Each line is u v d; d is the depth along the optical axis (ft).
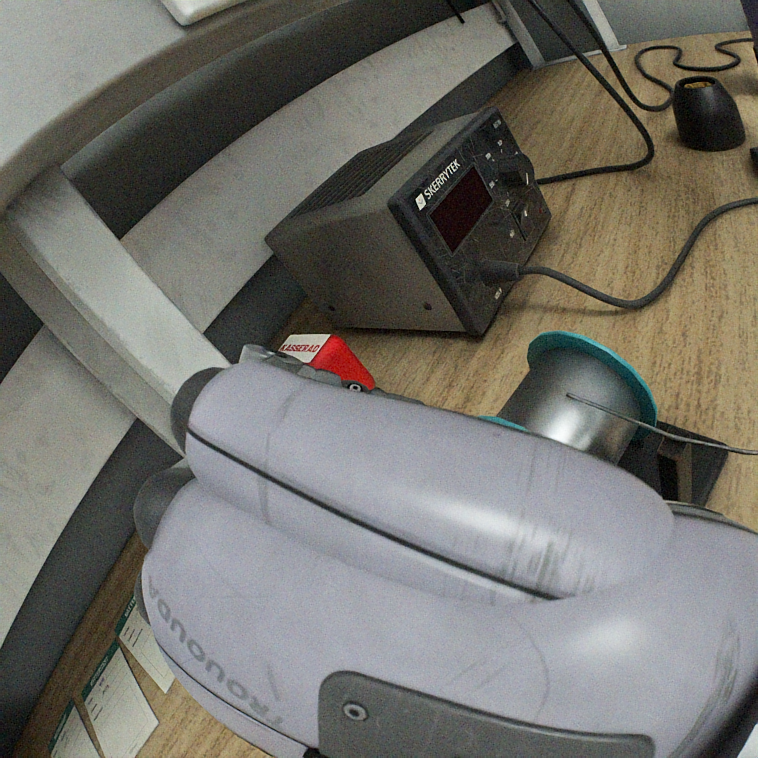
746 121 0.908
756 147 0.750
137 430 1.272
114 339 0.463
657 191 0.943
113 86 0.313
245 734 0.190
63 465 0.958
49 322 0.835
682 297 0.706
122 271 0.448
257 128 1.287
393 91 1.683
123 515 1.234
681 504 0.164
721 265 0.687
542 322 0.881
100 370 0.934
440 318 0.952
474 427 0.172
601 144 1.266
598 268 0.890
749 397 0.511
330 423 0.173
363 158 1.143
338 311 1.181
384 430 0.170
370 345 1.169
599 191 1.083
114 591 1.058
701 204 0.820
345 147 1.536
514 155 0.884
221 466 0.180
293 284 1.645
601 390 0.450
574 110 1.605
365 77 1.574
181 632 0.183
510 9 2.222
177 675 0.211
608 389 0.450
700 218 0.796
